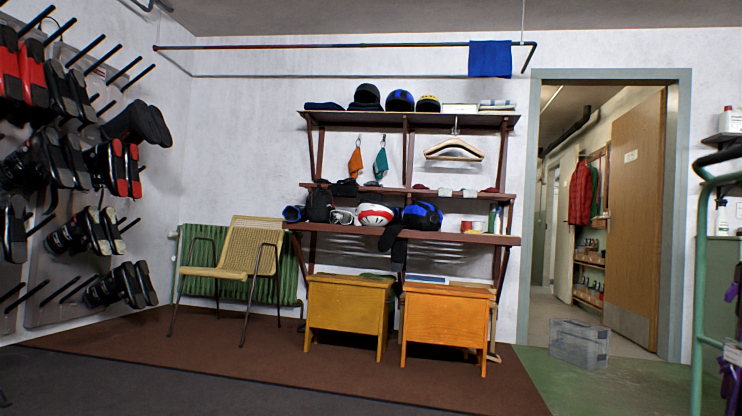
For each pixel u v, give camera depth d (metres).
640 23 2.836
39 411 1.488
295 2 2.886
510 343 2.943
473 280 3.018
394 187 3.166
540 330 3.437
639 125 3.352
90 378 1.807
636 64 2.897
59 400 1.583
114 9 2.704
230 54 3.490
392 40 3.235
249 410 1.614
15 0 2.098
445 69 3.145
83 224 2.207
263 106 3.406
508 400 1.899
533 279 7.453
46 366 1.906
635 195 3.344
